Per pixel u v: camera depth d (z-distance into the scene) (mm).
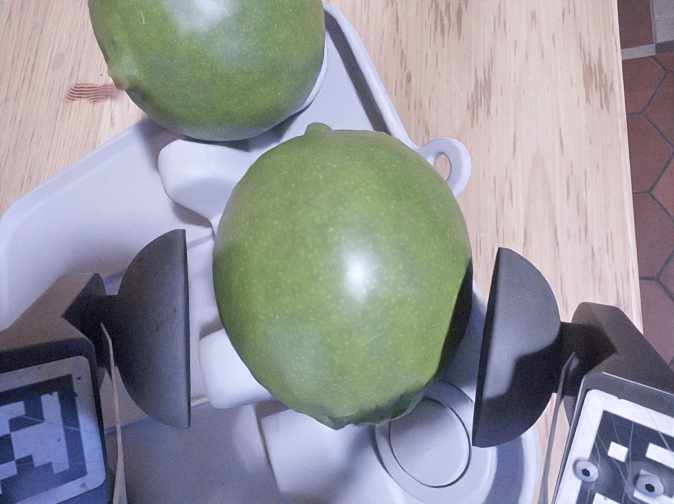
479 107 153
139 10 100
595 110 139
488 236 142
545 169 141
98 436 56
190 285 179
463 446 109
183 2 99
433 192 86
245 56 108
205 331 171
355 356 75
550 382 72
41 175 236
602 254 129
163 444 166
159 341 69
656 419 50
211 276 176
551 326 72
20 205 223
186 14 100
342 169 79
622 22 868
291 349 77
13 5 287
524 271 76
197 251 181
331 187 77
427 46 167
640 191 792
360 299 73
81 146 229
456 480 112
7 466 51
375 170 81
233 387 108
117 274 189
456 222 87
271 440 130
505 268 75
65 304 65
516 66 152
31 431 52
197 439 162
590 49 144
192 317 175
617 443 52
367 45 177
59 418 54
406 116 163
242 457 154
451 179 119
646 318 744
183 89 110
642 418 51
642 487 50
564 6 150
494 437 74
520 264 77
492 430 72
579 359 76
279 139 172
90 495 56
